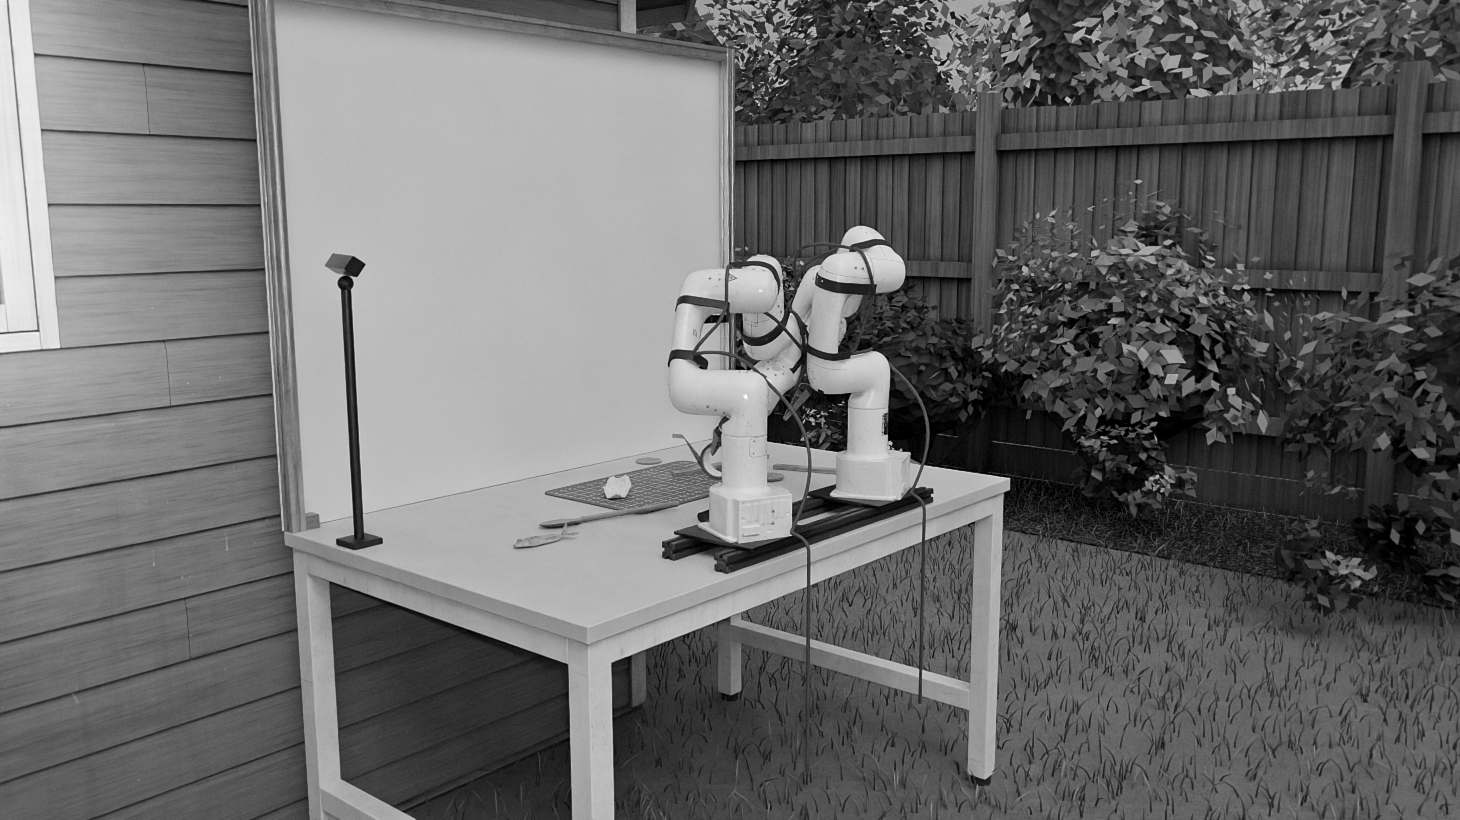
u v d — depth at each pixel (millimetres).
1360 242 4922
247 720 2366
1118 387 4713
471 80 2501
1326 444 5098
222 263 2235
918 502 2442
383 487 2438
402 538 2226
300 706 2453
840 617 3849
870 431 2369
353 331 2126
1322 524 5106
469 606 1942
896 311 5177
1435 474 3620
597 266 2824
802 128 6642
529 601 1861
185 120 2157
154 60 2105
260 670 2377
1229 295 5282
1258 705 3218
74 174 2025
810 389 2442
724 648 3276
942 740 3008
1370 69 5844
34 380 2009
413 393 2470
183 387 2203
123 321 2110
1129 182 5284
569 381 2793
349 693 2539
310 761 2342
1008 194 5894
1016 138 5785
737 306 2154
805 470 2784
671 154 2975
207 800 2319
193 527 2244
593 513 2407
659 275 2986
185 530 2232
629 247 2897
